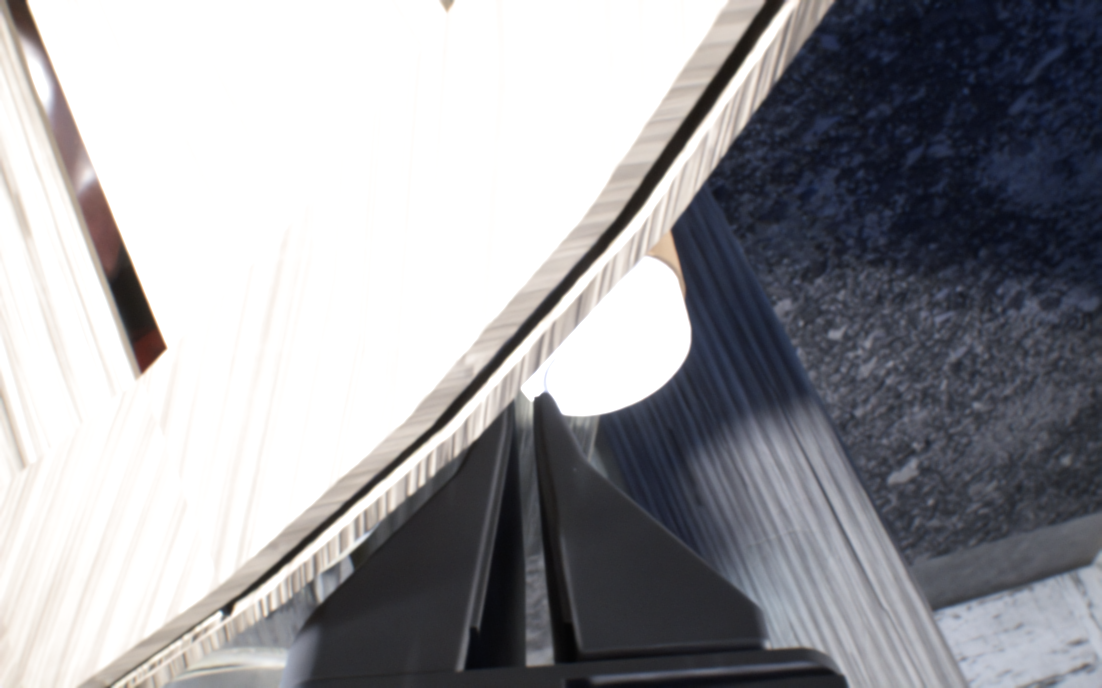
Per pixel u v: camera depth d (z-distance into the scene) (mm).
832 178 1526
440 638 175
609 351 388
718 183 1474
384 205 143
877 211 1596
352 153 146
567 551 192
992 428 2079
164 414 160
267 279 153
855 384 1862
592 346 385
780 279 1635
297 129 156
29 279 180
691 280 980
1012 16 1421
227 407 155
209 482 155
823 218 1574
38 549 165
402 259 141
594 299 136
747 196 1505
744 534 873
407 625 178
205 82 166
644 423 912
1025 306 1850
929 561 2367
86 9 180
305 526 149
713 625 173
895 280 1710
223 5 165
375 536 641
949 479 2160
